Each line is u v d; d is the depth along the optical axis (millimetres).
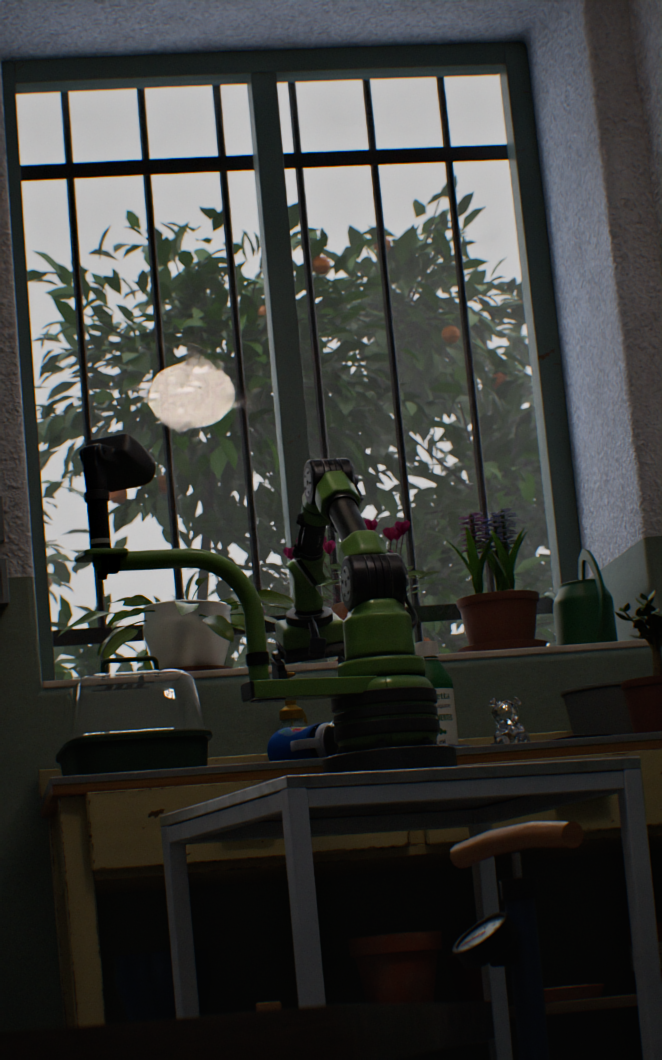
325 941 4456
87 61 5128
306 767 4092
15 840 4419
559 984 4494
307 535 4117
